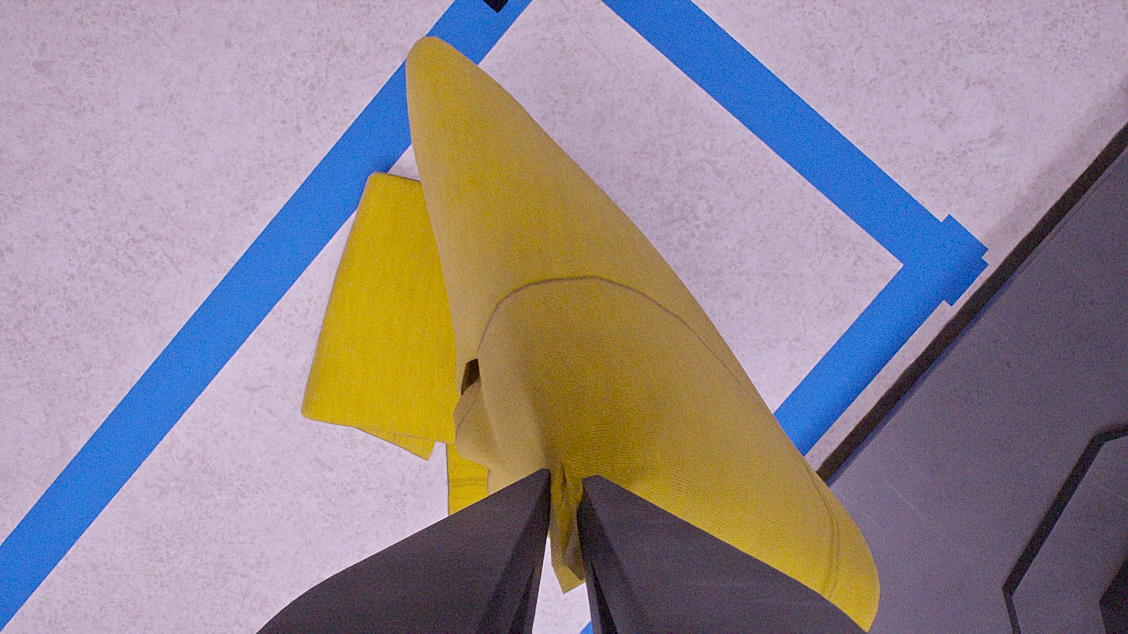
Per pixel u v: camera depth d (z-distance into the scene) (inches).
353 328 16.16
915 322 17.22
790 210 16.87
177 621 17.61
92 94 16.22
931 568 16.39
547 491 5.41
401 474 17.34
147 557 17.41
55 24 16.04
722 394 7.48
